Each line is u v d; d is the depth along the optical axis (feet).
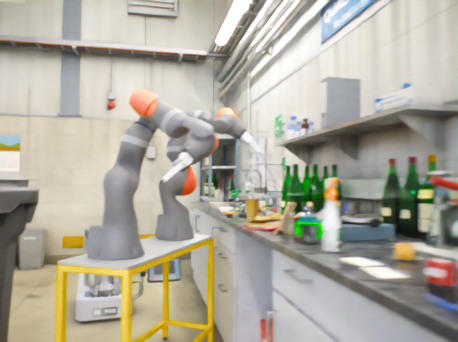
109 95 17.988
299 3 9.057
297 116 10.110
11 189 7.764
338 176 7.893
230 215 7.571
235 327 7.218
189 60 19.055
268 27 11.436
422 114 4.983
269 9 11.239
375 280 2.762
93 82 18.046
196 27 19.207
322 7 8.735
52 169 17.494
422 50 5.516
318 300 3.682
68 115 17.666
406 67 5.854
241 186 16.028
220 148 19.180
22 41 16.738
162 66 18.761
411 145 5.718
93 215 17.773
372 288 2.576
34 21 17.624
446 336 1.935
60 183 17.538
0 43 16.969
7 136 17.151
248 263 7.321
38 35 17.632
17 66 17.384
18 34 17.455
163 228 8.155
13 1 17.453
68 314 10.744
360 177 7.076
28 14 17.583
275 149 11.818
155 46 18.538
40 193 17.342
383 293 2.458
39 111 17.492
